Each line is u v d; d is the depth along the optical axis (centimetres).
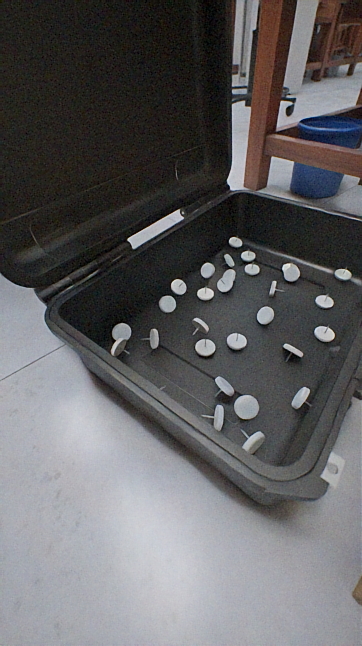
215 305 46.4
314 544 24.7
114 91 35.6
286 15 57.3
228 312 45.1
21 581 23.7
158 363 38.9
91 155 36.2
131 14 34.1
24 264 32.8
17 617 22.2
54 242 35.4
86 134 34.8
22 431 32.8
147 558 24.4
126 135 39.2
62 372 38.6
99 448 31.2
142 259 40.1
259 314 42.6
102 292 36.4
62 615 22.2
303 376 36.2
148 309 45.7
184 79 43.7
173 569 23.8
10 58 26.8
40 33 27.9
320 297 45.9
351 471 28.7
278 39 59.1
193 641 21.0
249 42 200.6
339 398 22.5
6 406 35.2
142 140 41.5
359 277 49.4
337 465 19.1
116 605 22.5
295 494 17.9
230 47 42.1
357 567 23.6
